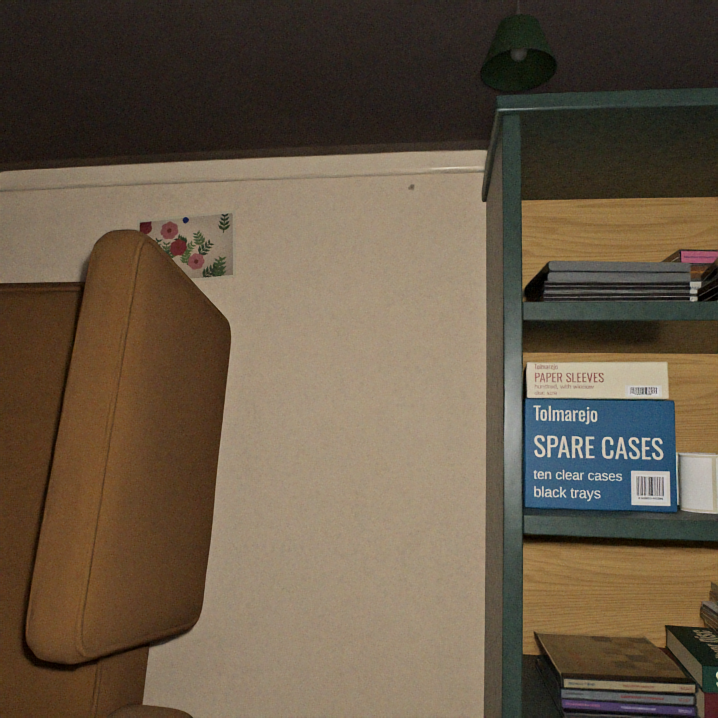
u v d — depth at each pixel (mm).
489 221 761
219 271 871
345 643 791
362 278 843
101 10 2446
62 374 649
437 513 793
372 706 777
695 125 605
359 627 791
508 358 571
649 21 2423
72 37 2621
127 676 605
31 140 3593
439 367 814
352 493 812
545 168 717
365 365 828
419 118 3257
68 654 442
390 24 2503
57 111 3254
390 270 838
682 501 611
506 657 541
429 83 2925
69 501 465
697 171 709
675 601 735
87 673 578
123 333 506
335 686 786
